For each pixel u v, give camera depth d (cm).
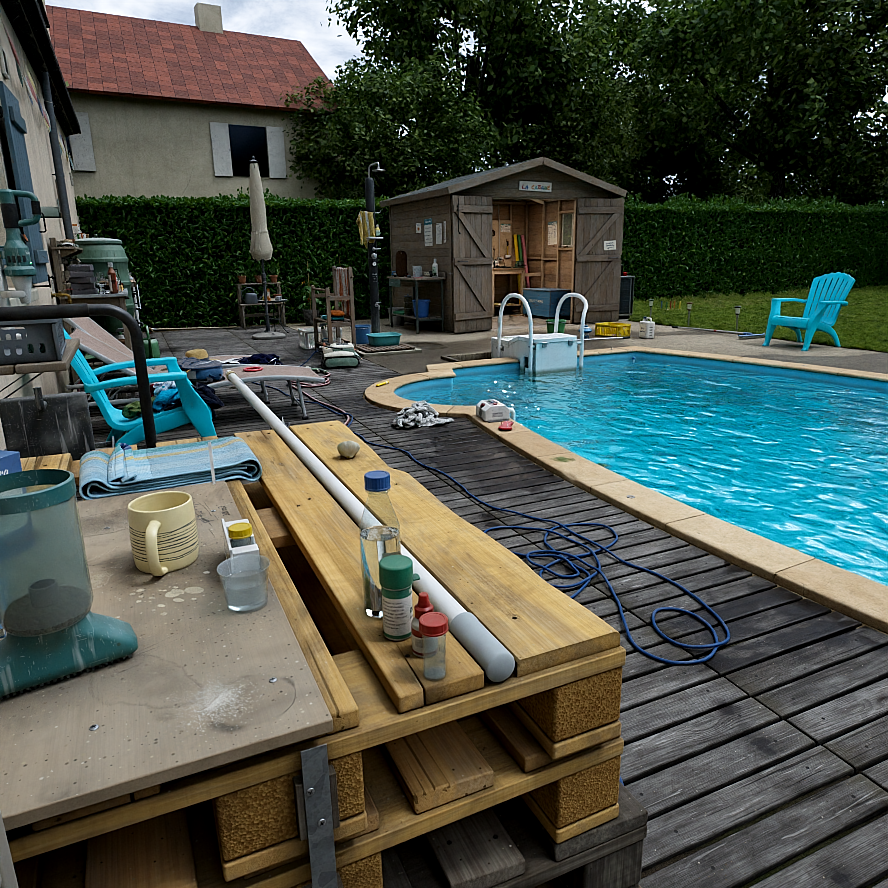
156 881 65.2
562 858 85.4
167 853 68.2
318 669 73.6
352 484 132.6
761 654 198.6
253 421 489.8
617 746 85.6
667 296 1561.3
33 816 54.0
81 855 70.7
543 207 1229.0
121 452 142.0
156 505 98.5
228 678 69.9
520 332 1001.4
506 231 1272.1
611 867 89.9
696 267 1567.2
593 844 87.2
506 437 423.8
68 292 599.0
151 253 1091.5
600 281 1078.3
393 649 77.1
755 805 145.0
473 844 85.6
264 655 73.8
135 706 65.8
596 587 240.2
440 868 82.9
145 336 1035.6
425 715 69.9
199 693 67.6
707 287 1598.4
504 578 93.3
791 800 147.3
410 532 109.3
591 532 286.3
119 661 73.2
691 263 1553.7
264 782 64.1
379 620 83.3
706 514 295.8
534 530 289.6
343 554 101.8
